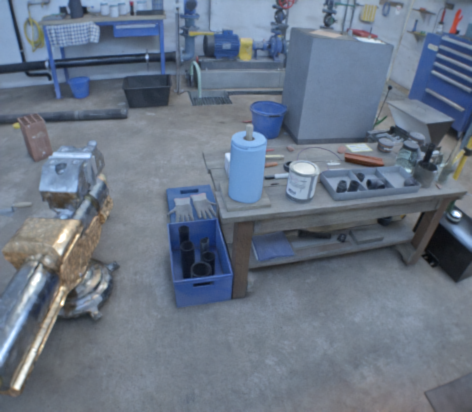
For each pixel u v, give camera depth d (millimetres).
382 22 4235
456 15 3228
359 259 1750
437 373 1233
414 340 1361
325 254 1565
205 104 3376
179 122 2942
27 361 897
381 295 1560
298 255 1541
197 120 2996
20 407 1015
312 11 3958
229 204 1182
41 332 990
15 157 2337
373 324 1426
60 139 2594
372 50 2339
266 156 1473
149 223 1865
